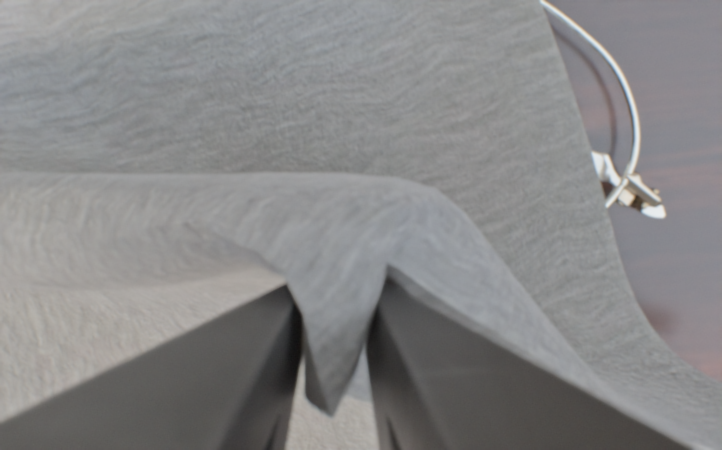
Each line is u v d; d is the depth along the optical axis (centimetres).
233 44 21.5
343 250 13.3
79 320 23.4
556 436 9.6
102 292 22.4
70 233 15.8
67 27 21.4
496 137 22.1
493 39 22.0
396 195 14.0
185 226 14.6
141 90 21.8
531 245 22.5
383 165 21.9
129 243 15.3
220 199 14.6
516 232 22.4
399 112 21.8
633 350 22.5
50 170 21.4
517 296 15.3
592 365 22.0
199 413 10.0
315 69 21.6
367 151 21.8
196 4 21.2
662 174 24.3
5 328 23.6
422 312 13.0
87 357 23.7
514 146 22.2
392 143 21.9
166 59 21.5
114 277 16.1
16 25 21.4
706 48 24.1
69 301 23.1
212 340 11.9
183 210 14.7
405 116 21.8
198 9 21.3
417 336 12.2
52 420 9.7
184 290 20.7
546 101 22.2
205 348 11.7
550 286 22.7
